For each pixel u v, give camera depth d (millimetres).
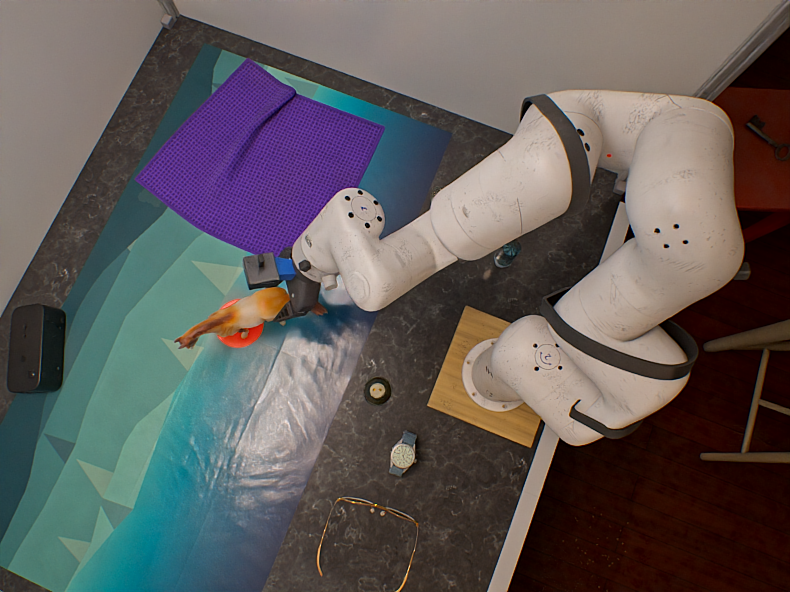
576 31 772
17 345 951
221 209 1042
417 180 1058
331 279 756
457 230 562
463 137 1079
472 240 562
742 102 1362
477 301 1011
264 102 1088
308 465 949
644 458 1780
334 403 971
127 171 1062
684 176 430
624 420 606
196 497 937
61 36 892
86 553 917
